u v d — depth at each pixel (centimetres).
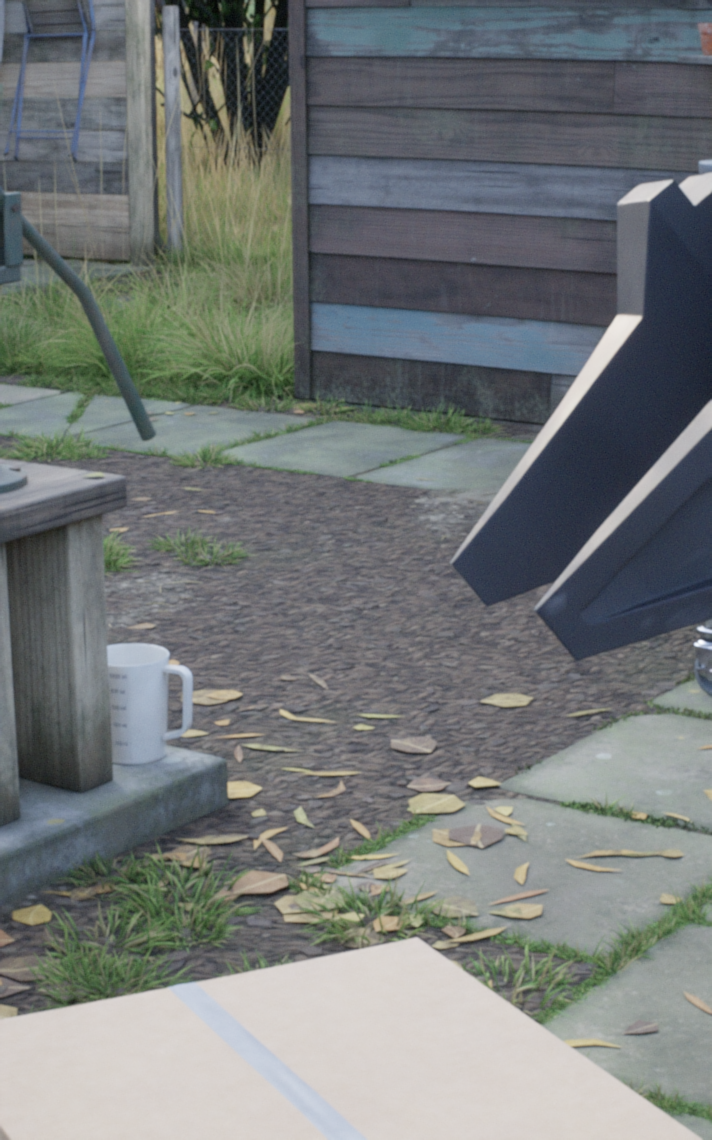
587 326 595.8
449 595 443.8
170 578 459.2
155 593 448.0
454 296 616.6
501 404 615.4
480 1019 190.8
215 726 367.0
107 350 326.8
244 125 1434.3
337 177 630.2
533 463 40.4
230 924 287.9
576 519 40.7
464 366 620.3
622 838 315.3
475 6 593.7
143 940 280.4
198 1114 173.4
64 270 316.5
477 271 611.3
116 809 311.5
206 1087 177.9
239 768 347.1
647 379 41.0
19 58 995.7
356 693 383.3
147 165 971.8
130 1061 182.4
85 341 713.4
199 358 669.6
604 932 283.6
